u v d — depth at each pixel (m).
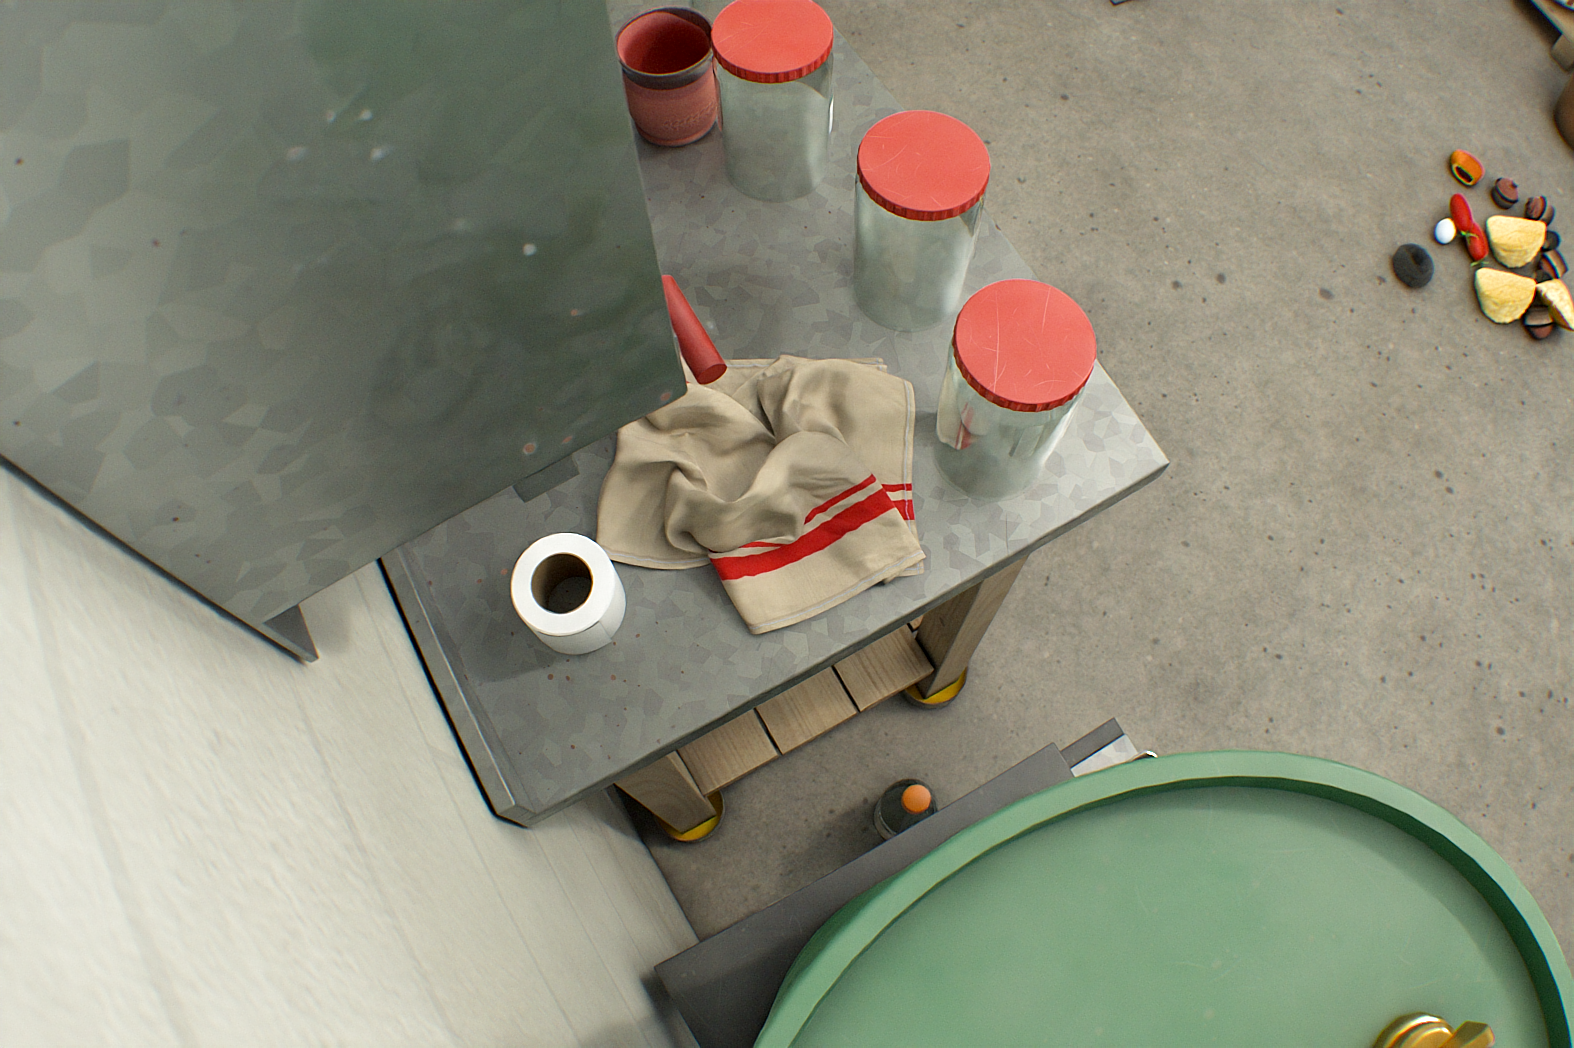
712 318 0.889
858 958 0.367
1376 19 2.173
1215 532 1.744
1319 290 1.904
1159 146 2.007
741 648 0.800
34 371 0.234
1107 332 1.864
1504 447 1.803
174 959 0.229
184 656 0.338
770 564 0.815
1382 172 2.009
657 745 0.776
